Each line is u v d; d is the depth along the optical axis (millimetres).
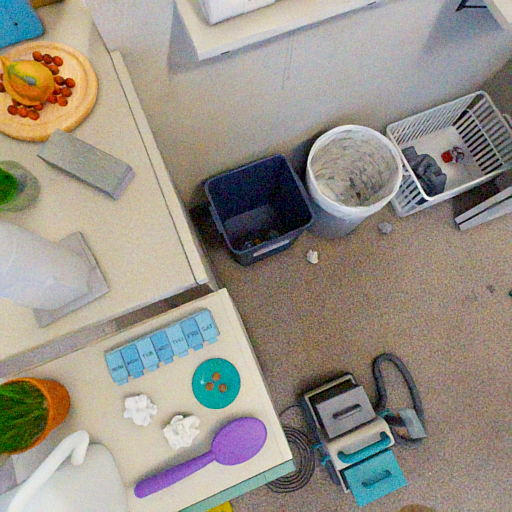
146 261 553
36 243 418
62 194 579
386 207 1559
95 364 611
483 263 1500
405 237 1526
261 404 597
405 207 1452
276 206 1523
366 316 1444
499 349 1415
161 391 601
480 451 1326
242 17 593
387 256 1505
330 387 1308
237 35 584
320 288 1471
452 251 1512
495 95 1441
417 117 1385
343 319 1441
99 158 560
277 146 1251
